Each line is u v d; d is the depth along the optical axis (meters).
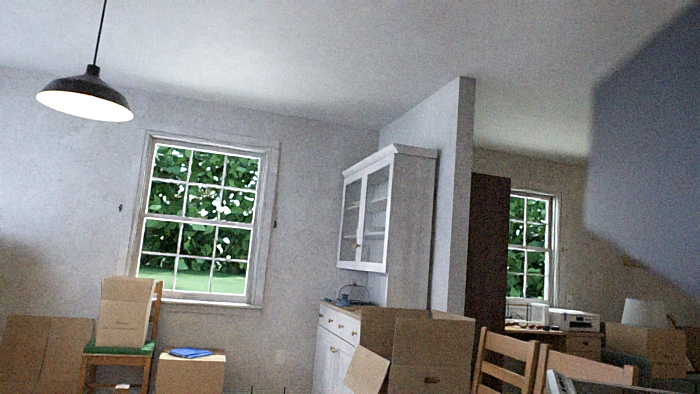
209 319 3.804
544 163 4.909
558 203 4.901
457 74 3.016
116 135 3.755
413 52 2.767
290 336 3.973
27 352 3.357
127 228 3.688
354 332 2.991
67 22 2.754
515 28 2.395
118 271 3.636
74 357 3.435
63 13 2.647
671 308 5.192
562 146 4.385
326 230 4.163
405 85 3.275
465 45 2.624
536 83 3.041
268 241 3.990
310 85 3.432
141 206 3.782
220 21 2.596
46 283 3.501
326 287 4.107
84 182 3.652
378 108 3.799
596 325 4.206
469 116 3.021
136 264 3.745
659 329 4.051
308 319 4.032
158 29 2.752
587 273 4.914
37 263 3.499
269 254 3.999
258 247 3.968
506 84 3.101
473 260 2.949
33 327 3.422
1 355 3.303
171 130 3.864
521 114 3.638
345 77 3.228
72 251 3.575
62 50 3.172
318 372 3.769
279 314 3.967
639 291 5.087
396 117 3.984
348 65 3.029
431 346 2.376
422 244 3.047
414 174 3.085
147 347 3.258
